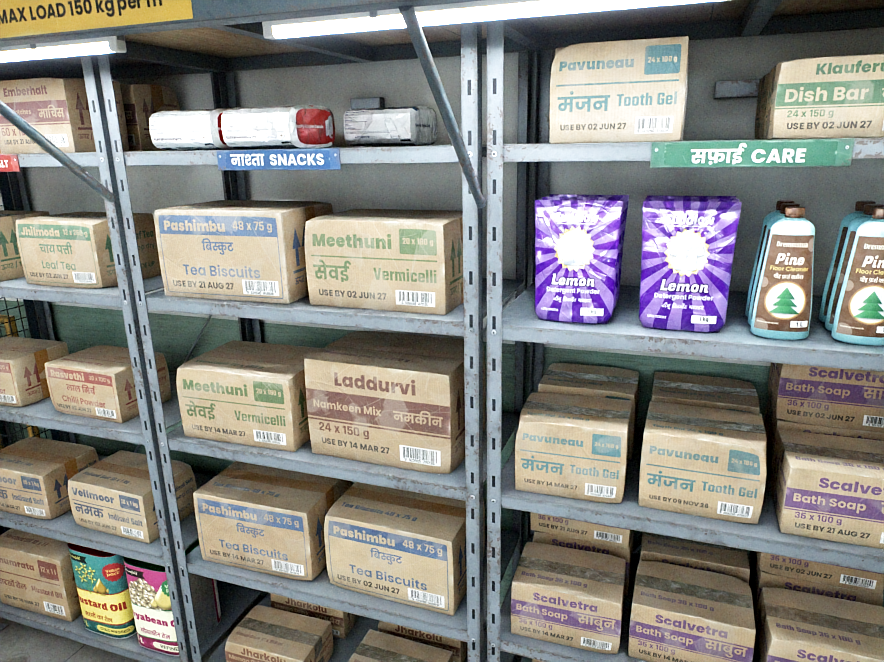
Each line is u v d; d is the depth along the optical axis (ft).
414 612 5.912
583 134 4.313
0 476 7.536
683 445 4.706
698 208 4.368
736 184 5.506
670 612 5.109
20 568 7.902
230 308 5.590
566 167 5.946
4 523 7.588
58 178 8.081
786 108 3.920
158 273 6.875
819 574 5.369
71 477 7.684
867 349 4.062
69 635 7.755
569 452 4.979
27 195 8.339
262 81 6.761
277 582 6.357
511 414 6.677
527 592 5.456
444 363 5.472
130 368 6.690
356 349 5.904
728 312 4.982
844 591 5.353
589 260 4.618
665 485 4.831
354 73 6.395
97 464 7.554
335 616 7.466
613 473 4.911
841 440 4.811
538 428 5.012
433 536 5.706
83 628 7.783
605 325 4.704
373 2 3.030
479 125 4.467
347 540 6.049
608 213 4.566
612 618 5.268
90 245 6.128
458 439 5.541
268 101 6.800
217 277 5.675
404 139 5.541
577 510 4.975
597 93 4.213
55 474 7.477
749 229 5.566
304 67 6.558
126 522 7.043
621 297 5.523
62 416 6.863
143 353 6.145
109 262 6.278
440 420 5.331
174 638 7.260
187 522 7.407
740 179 5.485
